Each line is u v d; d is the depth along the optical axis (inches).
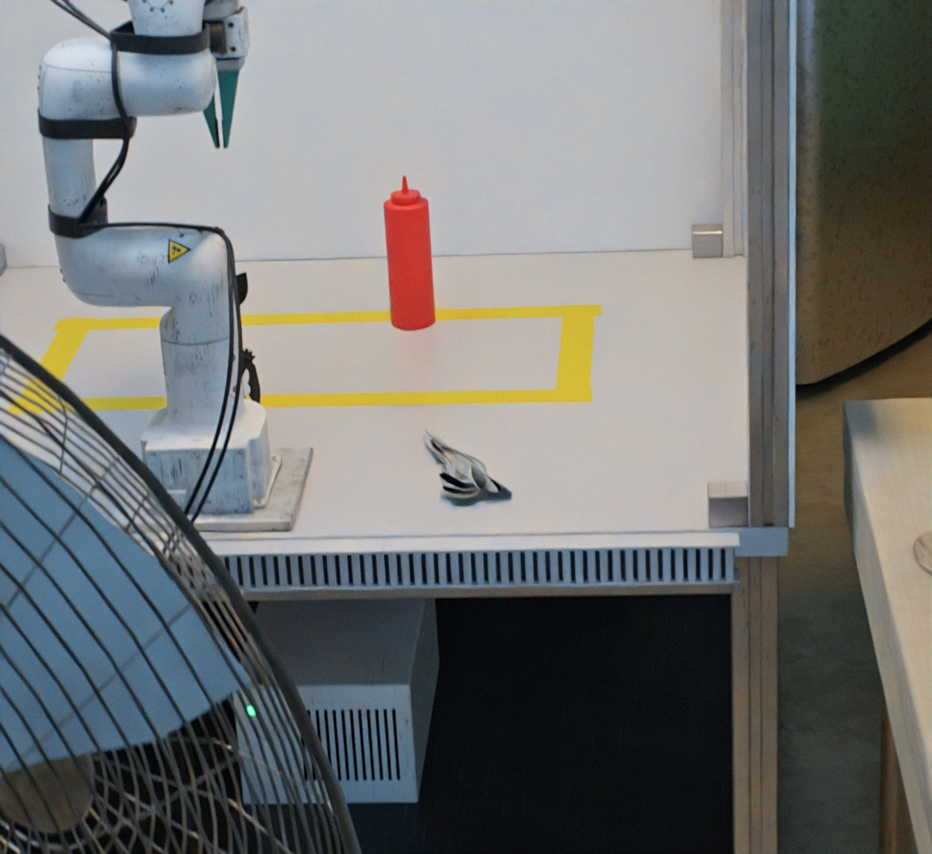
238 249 129.12
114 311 123.21
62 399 53.89
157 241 96.70
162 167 127.59
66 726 56.56
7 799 64.70
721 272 123.92
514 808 112.88
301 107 125.78
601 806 112.65
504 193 126.90
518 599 132.32
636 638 127.53
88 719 56.08
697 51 123.23
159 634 50.59
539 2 122.77
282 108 125.87
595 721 119.84
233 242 128.99
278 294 124.29
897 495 89.78
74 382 114.48
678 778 114.56
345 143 126.40
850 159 174.70
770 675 99.25
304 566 96.91
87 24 93.50
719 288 121.76
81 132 94.31
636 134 125.17
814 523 160.48
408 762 112.91
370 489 101.55
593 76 124.11
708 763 115.66
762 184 90.65
